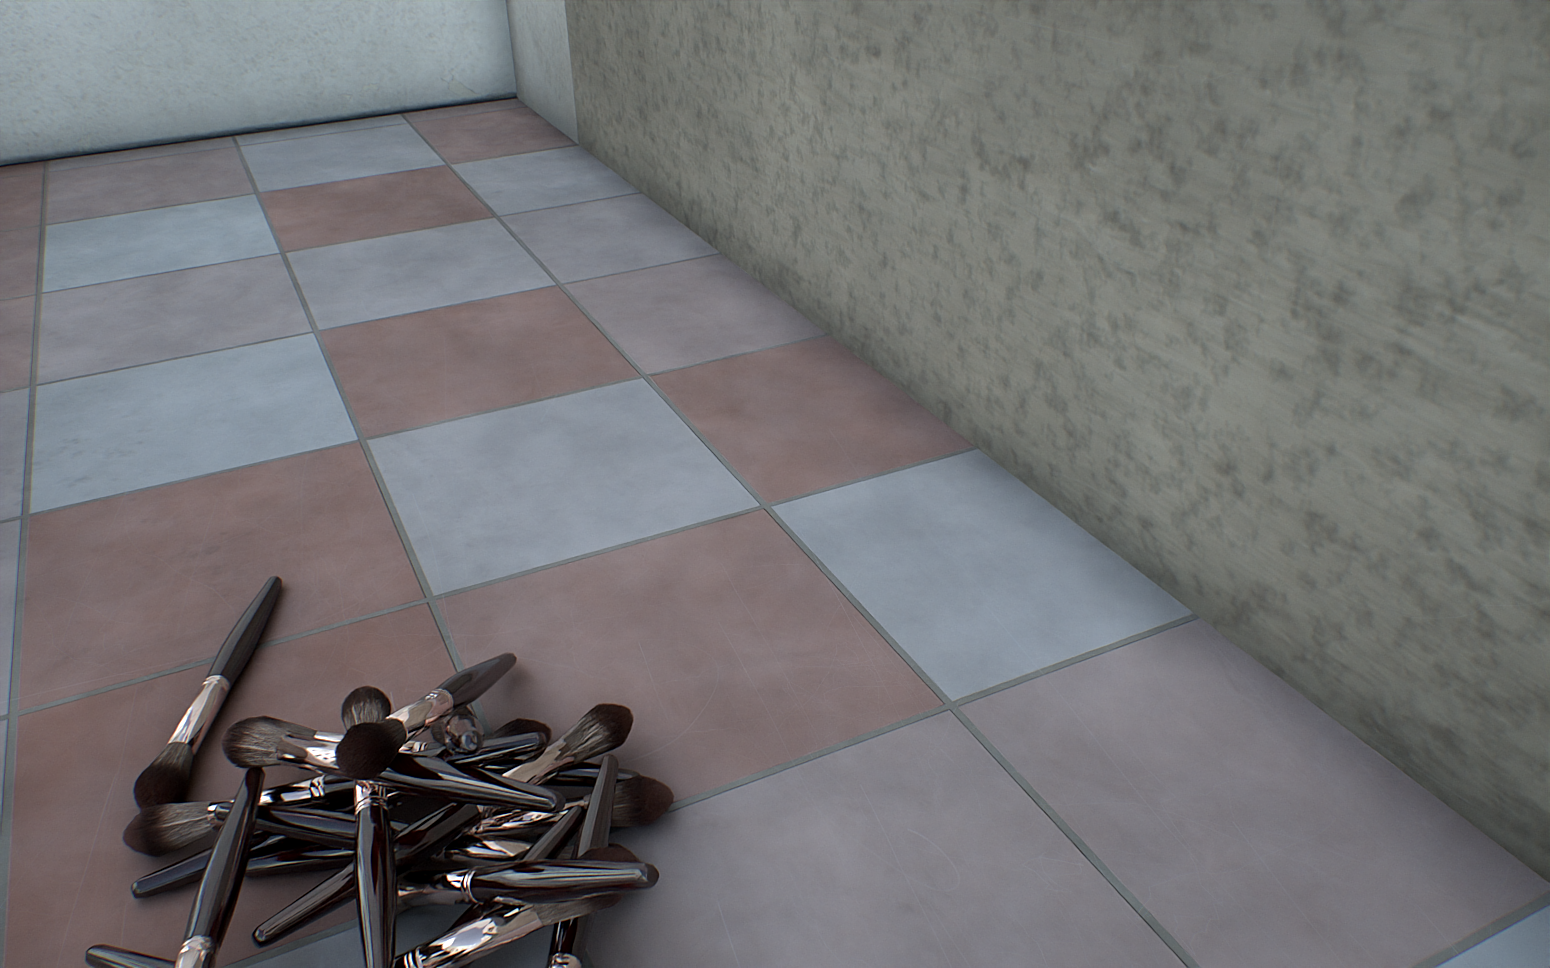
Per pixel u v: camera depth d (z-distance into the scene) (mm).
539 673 612
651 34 1135
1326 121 496
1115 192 619
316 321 998
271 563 701
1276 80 514
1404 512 508
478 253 1123
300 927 442
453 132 1480
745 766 553
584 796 521
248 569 696
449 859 489
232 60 1451
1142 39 577
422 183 1308
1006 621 640
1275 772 543
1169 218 589
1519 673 477
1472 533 481
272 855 501
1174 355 609
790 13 883
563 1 1346
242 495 766
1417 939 467
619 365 914
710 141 1070
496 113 1552
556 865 406
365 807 467
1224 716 574
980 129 710
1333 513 542
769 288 1032
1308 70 498
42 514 752
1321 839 510
